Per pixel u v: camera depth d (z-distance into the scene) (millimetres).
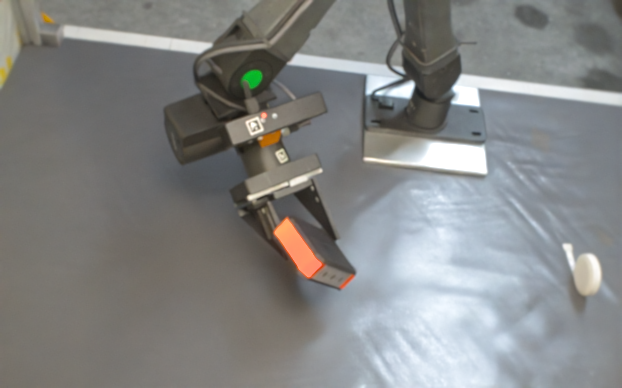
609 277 958
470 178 1042
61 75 1085
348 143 1060
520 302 918
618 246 992
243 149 852
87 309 848
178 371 812
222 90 815
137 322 844
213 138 815
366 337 864
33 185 952
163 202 957
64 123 1026
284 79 1131
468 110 1101
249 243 931
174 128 802
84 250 898
